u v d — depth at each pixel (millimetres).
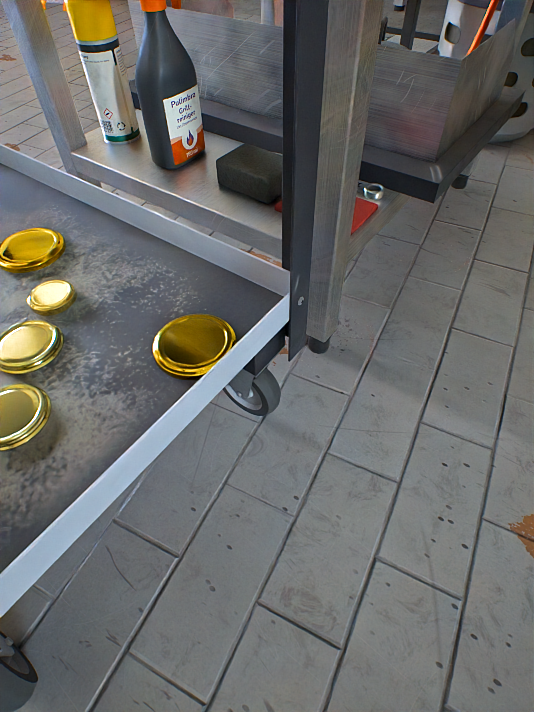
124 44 1763
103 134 775
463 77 579
